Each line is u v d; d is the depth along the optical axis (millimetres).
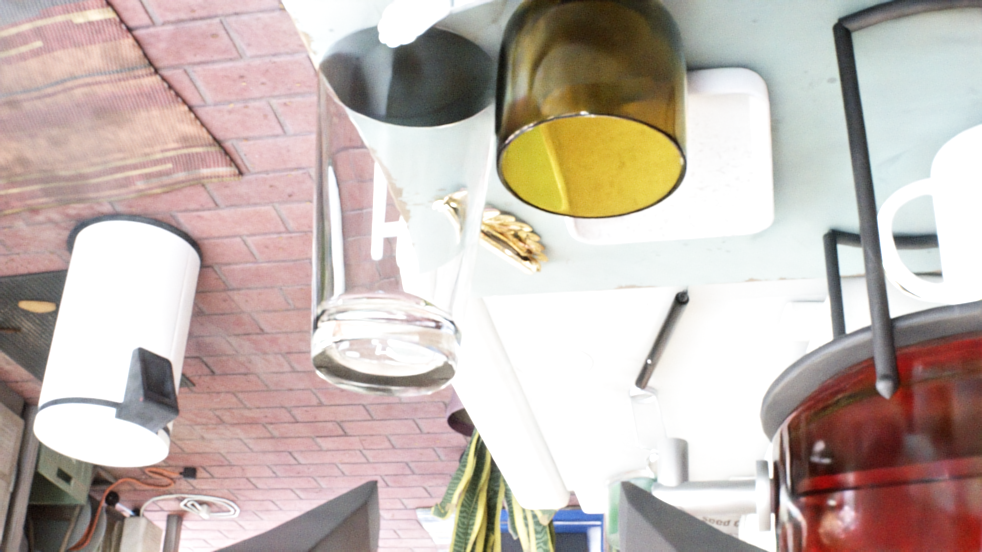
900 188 602
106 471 3772
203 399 3210
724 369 906
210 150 2169
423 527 4113
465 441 3385
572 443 1049
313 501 3917
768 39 547
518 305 829
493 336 895
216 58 1952
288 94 2032
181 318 2397
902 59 554
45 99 2051
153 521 4222
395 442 3415
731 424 999
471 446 2628
